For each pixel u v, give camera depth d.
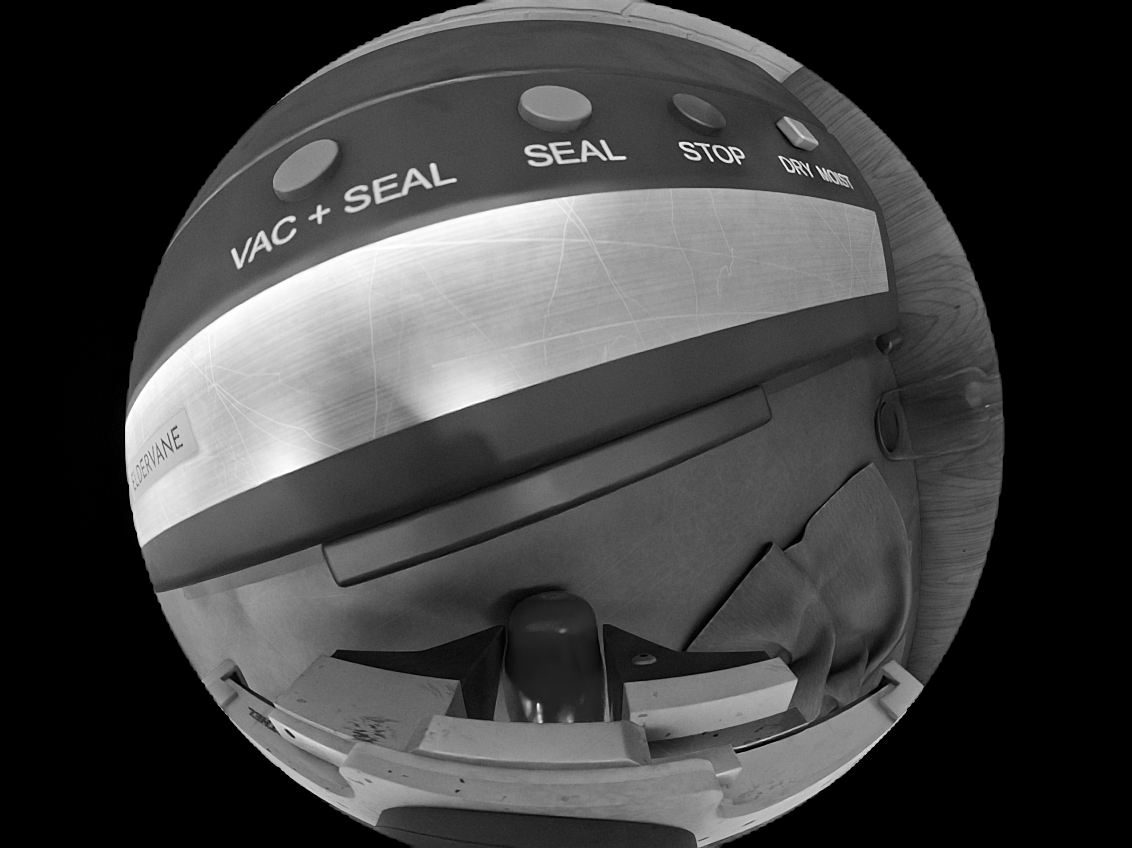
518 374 0.091
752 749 0.056
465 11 0.073
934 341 0.166
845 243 0.117
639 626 0.153
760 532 0.170
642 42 0.098
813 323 0.122
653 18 0.102
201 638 0.102
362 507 0.089
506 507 0.102
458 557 0.142
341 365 0.077
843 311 0.127
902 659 0.198
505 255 0.082
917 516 0.206
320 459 0.081
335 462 0.083
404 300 0.078
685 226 0.094
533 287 0.086
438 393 0.086
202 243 0.058
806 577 0.162
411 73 0.074
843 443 0.189
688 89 0.095
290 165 0.061
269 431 0.074
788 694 0.065
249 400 0.070
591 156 0.084
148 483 0.058
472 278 0.081
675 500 0.162
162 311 0.053
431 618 0.136
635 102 0.089
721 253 0.100
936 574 0.187
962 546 0.155
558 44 0.087
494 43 0.082
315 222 0.068
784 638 0.149
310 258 0.068
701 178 0.092
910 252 0.157
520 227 0.081
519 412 0.096
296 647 0.121
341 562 0.090
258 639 0.116
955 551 0.164
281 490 0.080
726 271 0.102
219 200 0.058
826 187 0.109
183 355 0.059
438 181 0.074
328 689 0.063
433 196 0.075
